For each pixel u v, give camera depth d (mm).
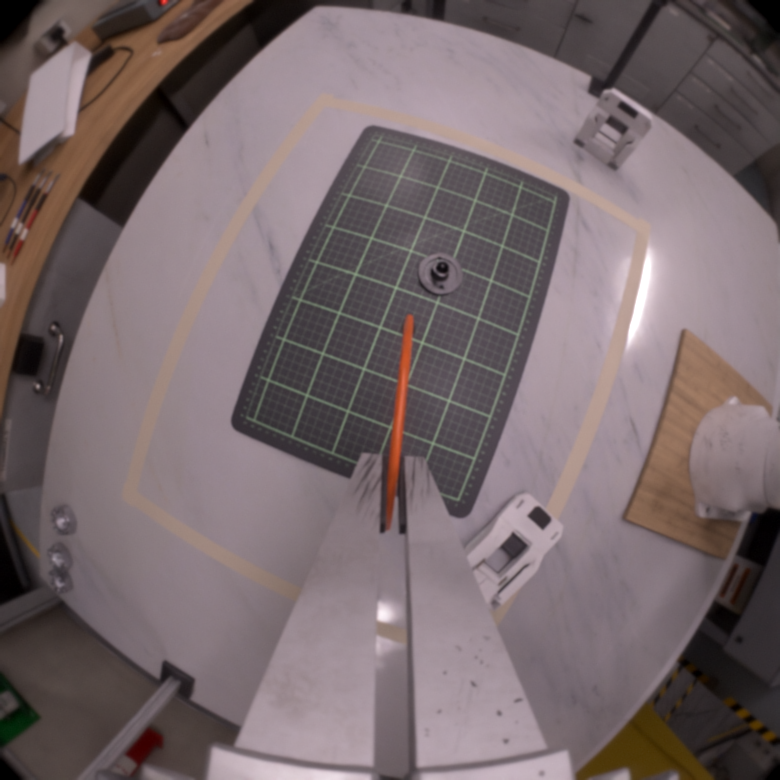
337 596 82
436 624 77
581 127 440
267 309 437
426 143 438
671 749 470
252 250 440
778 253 427
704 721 1116
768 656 400
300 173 443
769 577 569
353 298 433
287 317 433
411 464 131
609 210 434
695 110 929
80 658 934
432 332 430
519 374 427
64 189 342
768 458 265
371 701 58
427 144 438
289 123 447
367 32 453
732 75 552
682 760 392
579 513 423
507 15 983
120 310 442
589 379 428
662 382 426
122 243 446
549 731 410
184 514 431
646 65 873
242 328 437
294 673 62
